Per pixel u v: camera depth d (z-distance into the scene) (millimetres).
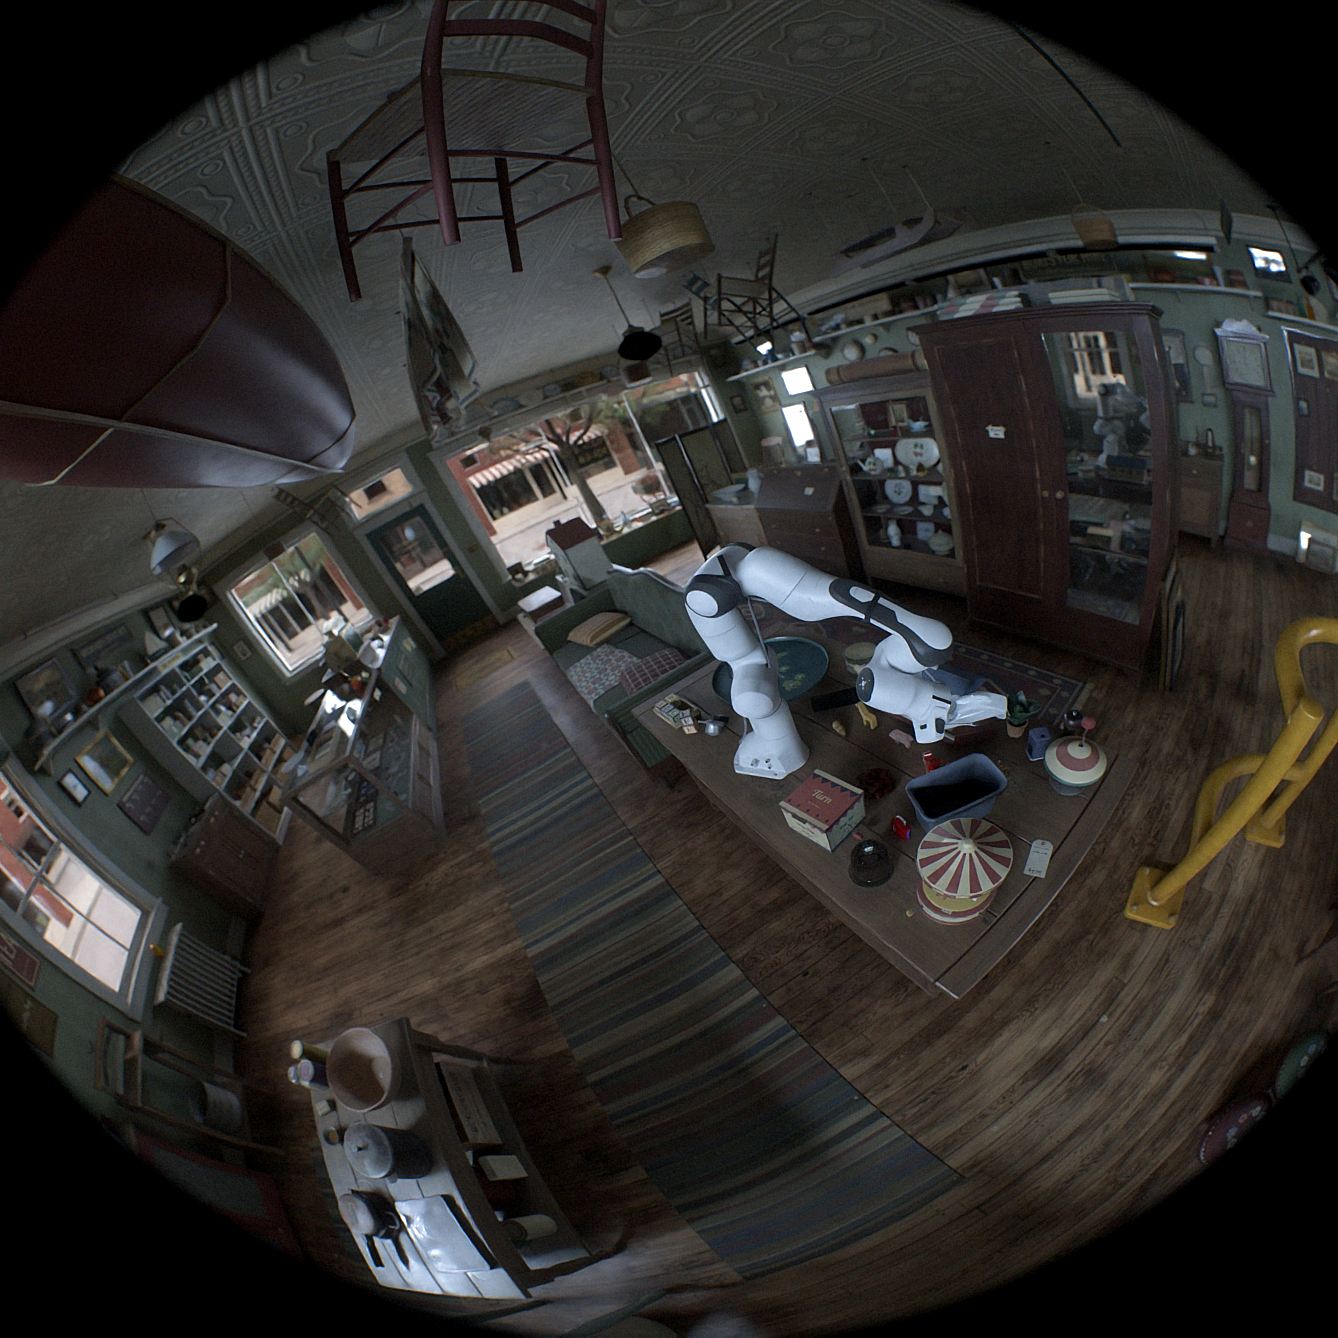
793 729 1199
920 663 746
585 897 1873
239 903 2102
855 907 822
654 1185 615
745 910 1589
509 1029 1311
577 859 2098
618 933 1654
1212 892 697
